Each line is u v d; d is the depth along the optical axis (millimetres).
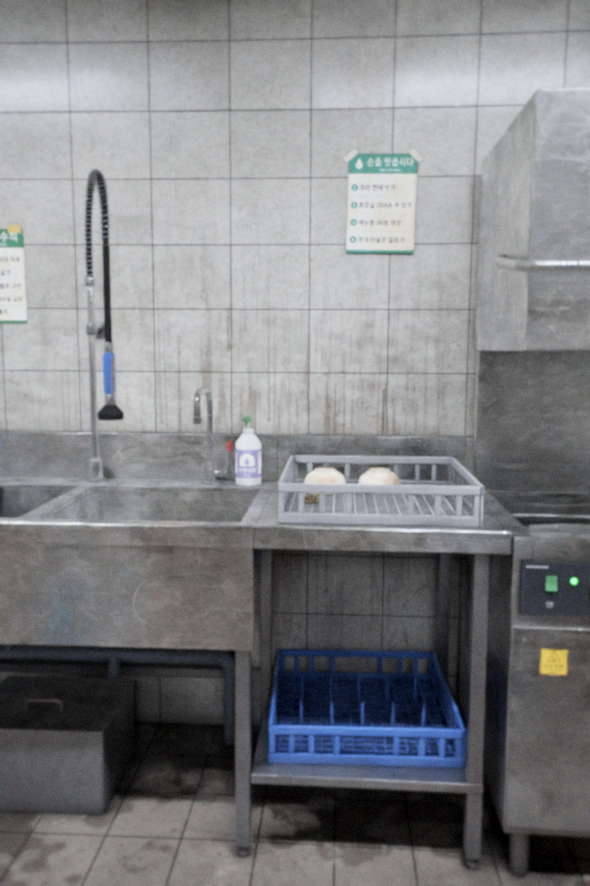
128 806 2137
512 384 2315
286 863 1906
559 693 1766
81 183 2399
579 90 1618
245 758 1888
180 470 2470
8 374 2490
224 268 2402
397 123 2315
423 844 1982
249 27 2309
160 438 2461
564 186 1643
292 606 2525
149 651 2448
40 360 2478
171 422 2475
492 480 2355
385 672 2484
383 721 2147
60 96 2371
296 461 2333
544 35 2259
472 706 1833
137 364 2459
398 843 1985
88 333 2365
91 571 1833
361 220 2354
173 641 1842
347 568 2497
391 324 2390
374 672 2484
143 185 2387
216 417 2463
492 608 1969
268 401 2446
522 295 1713
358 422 2435
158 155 2373
